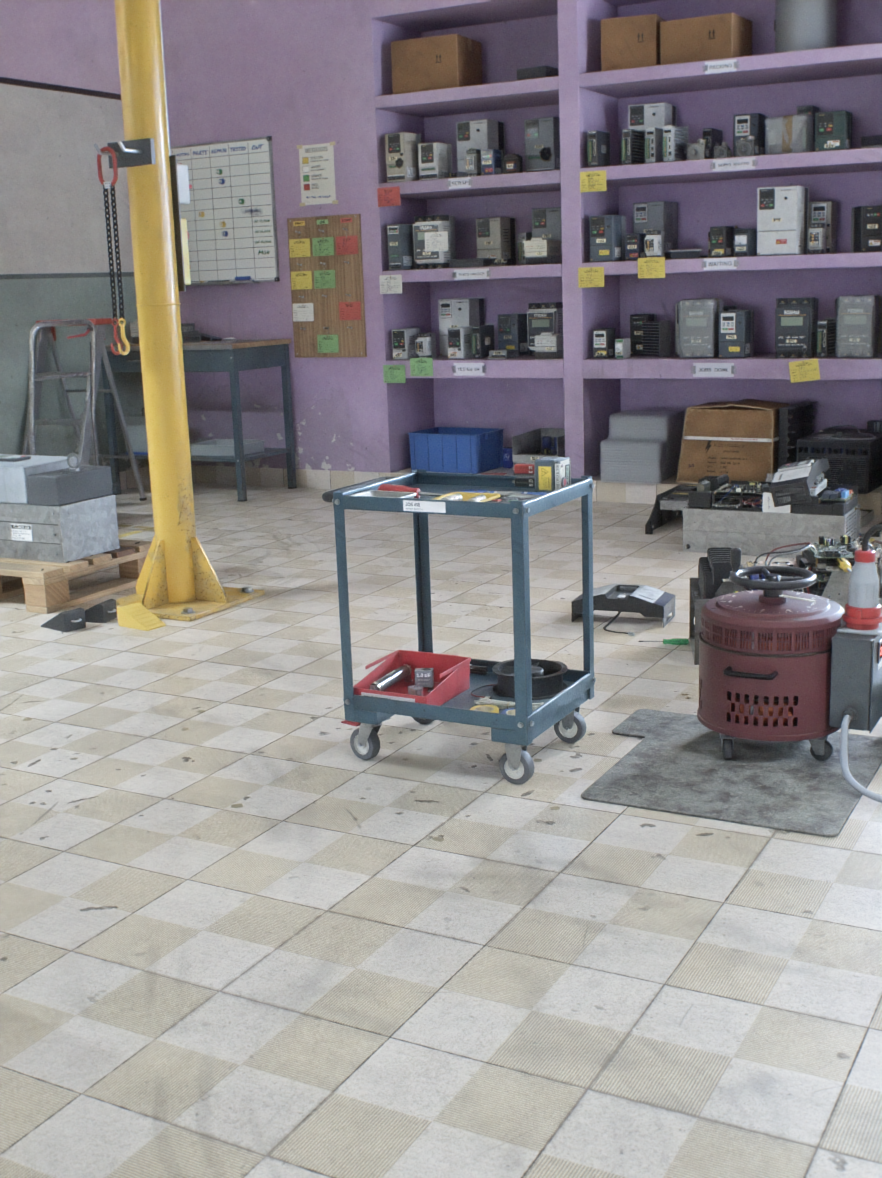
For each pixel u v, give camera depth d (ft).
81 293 23.416
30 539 15.710
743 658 9.465
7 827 9.026
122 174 24.078
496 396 23.793
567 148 20.539
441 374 22.373
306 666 12.669
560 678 10.078
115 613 14.802
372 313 22.748
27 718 11.377
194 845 8.636
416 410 23.871
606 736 10.434
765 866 8.030
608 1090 5.852
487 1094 5.856
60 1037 6.419
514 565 9.025
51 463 15.919
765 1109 5.669
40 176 22.355
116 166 14.022
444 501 9.178
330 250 22.777
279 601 15.360
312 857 8.394
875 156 18.474
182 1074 6.083
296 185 22.927
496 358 22.057
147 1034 6.425
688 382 22.095
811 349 19.613
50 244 22.680
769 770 9.515
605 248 20.598
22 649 13.640
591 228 20.630
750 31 19.838
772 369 19.769
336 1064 6.126
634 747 10.088
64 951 7.275
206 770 9.993
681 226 21.607
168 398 14.728
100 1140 5.613
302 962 7.078
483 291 23.489
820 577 12.183
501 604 14.844
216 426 24.791
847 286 20.586
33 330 18.696
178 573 15.144
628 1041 6.228
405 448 23.630
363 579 16.363
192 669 12.700
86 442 21.822
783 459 20.196
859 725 9.415
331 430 23.623
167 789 9.634
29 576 15.147
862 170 19.905
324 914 7.619
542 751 10.152
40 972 7.053
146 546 16.552
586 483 9.841
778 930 7.235
